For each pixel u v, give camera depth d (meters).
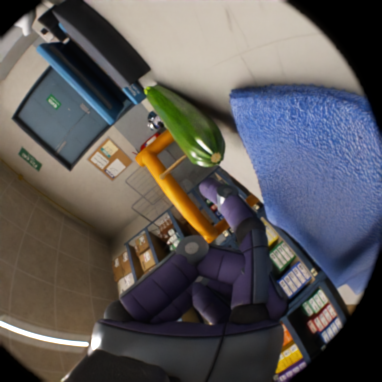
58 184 2.279
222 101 0.127
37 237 1.740
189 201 0.760
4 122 1.345
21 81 1.169
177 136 0.151
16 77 1.083
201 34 0.069
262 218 1.359
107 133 2.155
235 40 0.055
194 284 0.113
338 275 0.052
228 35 0.055
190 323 0.059
